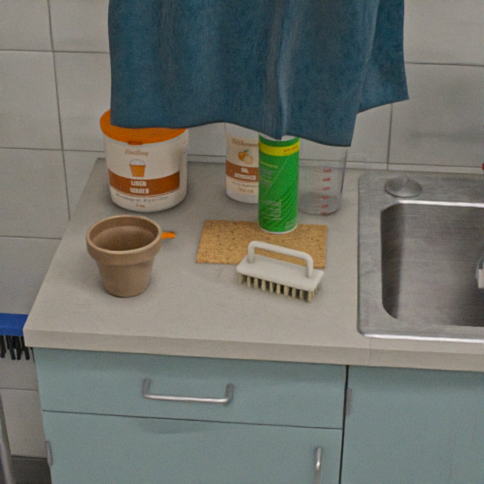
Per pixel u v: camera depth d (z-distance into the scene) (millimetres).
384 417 1689
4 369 2397
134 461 1792
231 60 1481
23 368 2390
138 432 1755
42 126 2056
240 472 1783
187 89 1486
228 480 1795
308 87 1495
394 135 1998
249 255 1706
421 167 2029
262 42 1468
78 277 1741
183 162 1897
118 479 1818
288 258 1777
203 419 1726
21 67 1993
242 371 1665
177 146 1860
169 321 1642
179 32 1439
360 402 1677
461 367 1589
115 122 1524
